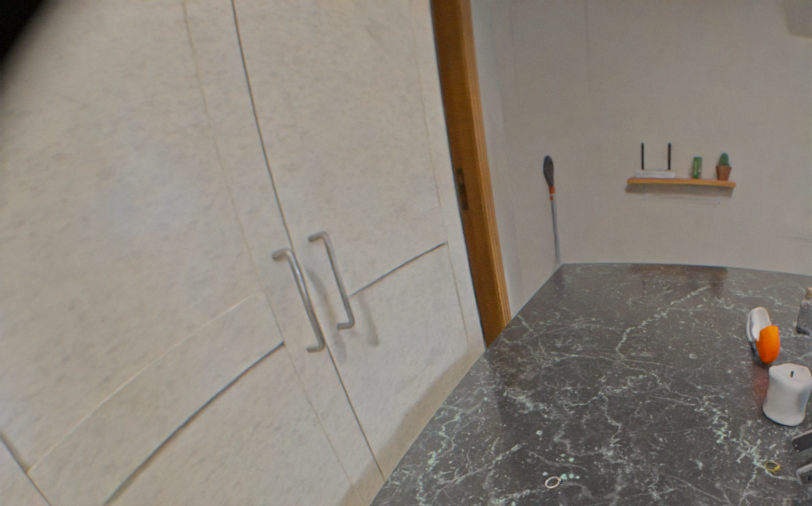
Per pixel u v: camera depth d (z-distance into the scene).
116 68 0.116
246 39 0.222
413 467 0.583
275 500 0.441
